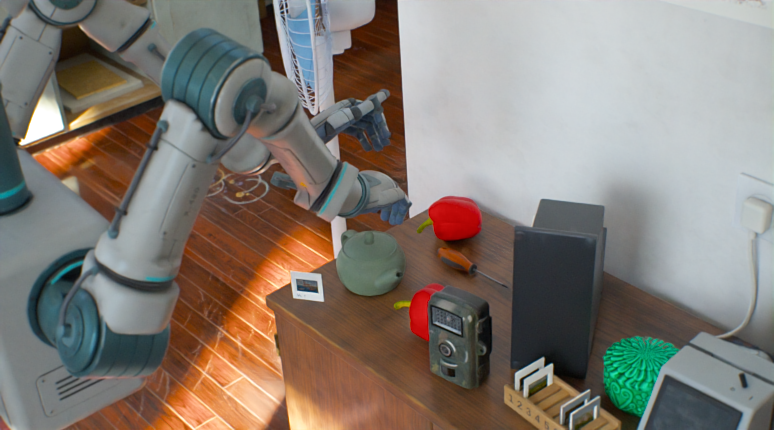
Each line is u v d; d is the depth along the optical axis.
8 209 1.225
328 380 1.662
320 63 2.201
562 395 1.425
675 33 1.447
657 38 1.472
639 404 1.398
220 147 1.110
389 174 3.578
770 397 1.256
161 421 2.627
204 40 1.078
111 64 4.264
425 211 1.879
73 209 1.228
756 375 1.284
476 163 1.875
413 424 1.516
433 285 1.579
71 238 1.183
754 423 1.248
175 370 2.787
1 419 2.659
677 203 1.564
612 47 1.539
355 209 1.464
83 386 1.263
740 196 1.462
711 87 1.437
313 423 1.766
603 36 1.543
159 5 3.871
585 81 1.604
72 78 4.096
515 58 1.698
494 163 1.838
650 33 1.478
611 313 1.605
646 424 1.311
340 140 3.801
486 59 1.749
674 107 1.498
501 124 1.785
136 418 2.641
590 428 1.370
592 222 1.428
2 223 1.212
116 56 4.267
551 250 1.387
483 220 1.843
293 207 3.437
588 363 1.513
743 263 1.515
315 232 3.306
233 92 1.060
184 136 1.076
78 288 1.112
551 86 1.662
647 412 1.316
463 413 1.443
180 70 1.069
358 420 1.640
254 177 3.616
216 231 3.344
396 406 1.533
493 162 1.839
